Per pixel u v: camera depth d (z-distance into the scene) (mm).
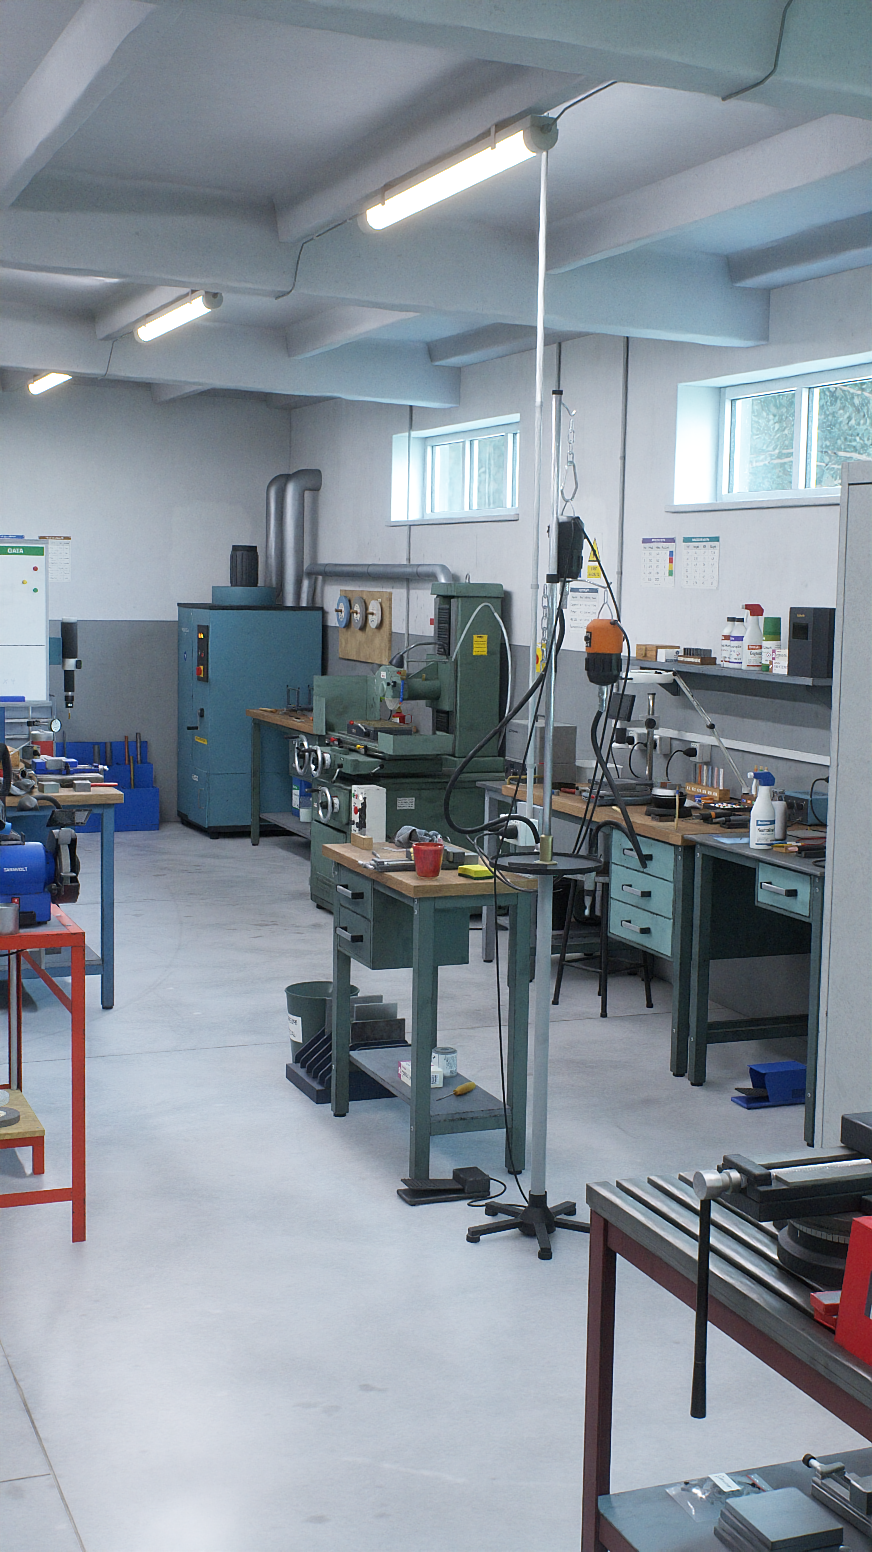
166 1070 6424
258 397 12617
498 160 4674
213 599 12261
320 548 12200
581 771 8119
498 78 4605
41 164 5366
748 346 7208
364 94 4977
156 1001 7447
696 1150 5631
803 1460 2742
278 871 10725
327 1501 3464
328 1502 3460
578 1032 7063
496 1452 3669
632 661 7717
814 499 6784
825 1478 2688
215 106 5175
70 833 4780
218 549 12651
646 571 8045
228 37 4519
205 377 9436
